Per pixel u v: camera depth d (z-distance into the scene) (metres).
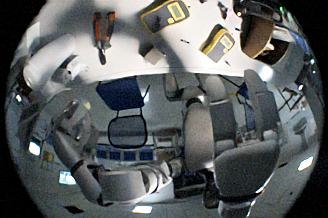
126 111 1.861
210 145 0.334
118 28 0.193
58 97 1.231
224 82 1.391
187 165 0.340
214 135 0.088
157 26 0.188
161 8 0.147
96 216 1.082
